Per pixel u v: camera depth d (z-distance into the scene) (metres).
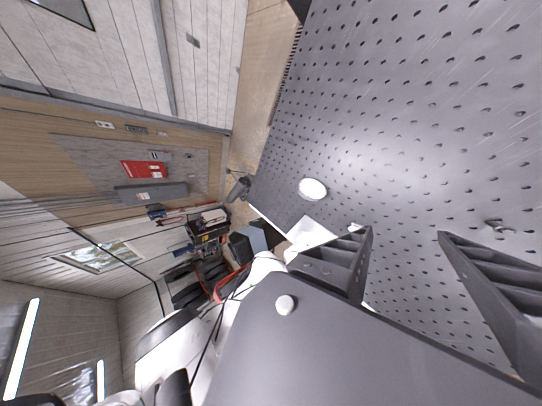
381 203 0.460
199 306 4.612
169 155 1.995
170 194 2.473
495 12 0.241
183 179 2.528
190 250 3.949
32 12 0.877
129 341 3.702
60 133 1.317
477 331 0.394
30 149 1.280
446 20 0.275
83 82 1.168
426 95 0.322
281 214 0.861
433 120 0.327
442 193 0.355
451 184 0.339
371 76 0.376
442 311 0.437
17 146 1.227
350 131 0.453
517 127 0.260
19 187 1.409
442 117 0.316
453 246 0.057
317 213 0.660
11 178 1.336
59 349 2.236
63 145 1.373
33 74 1.019
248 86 1.781
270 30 1.340
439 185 0.354
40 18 0.902
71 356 2.362
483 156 0.295
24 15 0.870
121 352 3.516
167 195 2.450
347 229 0.576
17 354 1.700
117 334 3.657
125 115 1.490
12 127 1.146
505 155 0.278
